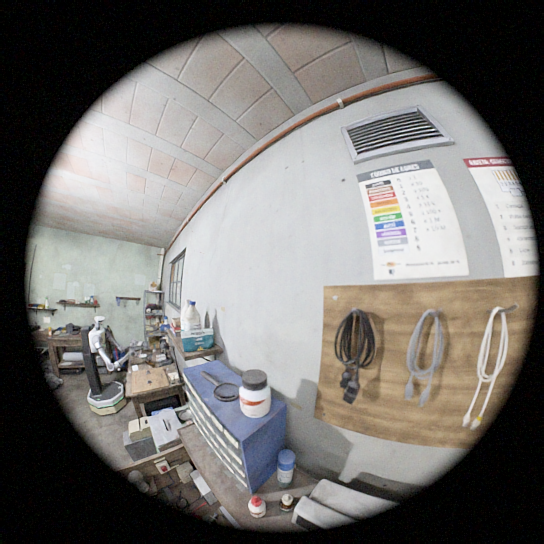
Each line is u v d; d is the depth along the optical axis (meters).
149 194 0.985
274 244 0.461
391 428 0.161
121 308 1.947
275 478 0.189
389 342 0.218
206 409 0.252
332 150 0.348
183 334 0.511
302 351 0.354
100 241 1.576
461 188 0.135
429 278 0.193
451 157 0.134
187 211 1.447
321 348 0.308
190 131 0.511
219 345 0.633
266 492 0.140
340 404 0.250
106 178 0.567
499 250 0.090
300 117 0.462
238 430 0.192
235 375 0.418
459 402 0.092
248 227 0.568
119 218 1.222
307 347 0.347
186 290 1.075
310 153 0.404
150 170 0.709
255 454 0.180
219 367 0.457
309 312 0.357
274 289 0.440
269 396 0.265
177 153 0.646
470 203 0.126
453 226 0.156
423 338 0.177
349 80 0.250
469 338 0.116
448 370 0.130
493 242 0.099
